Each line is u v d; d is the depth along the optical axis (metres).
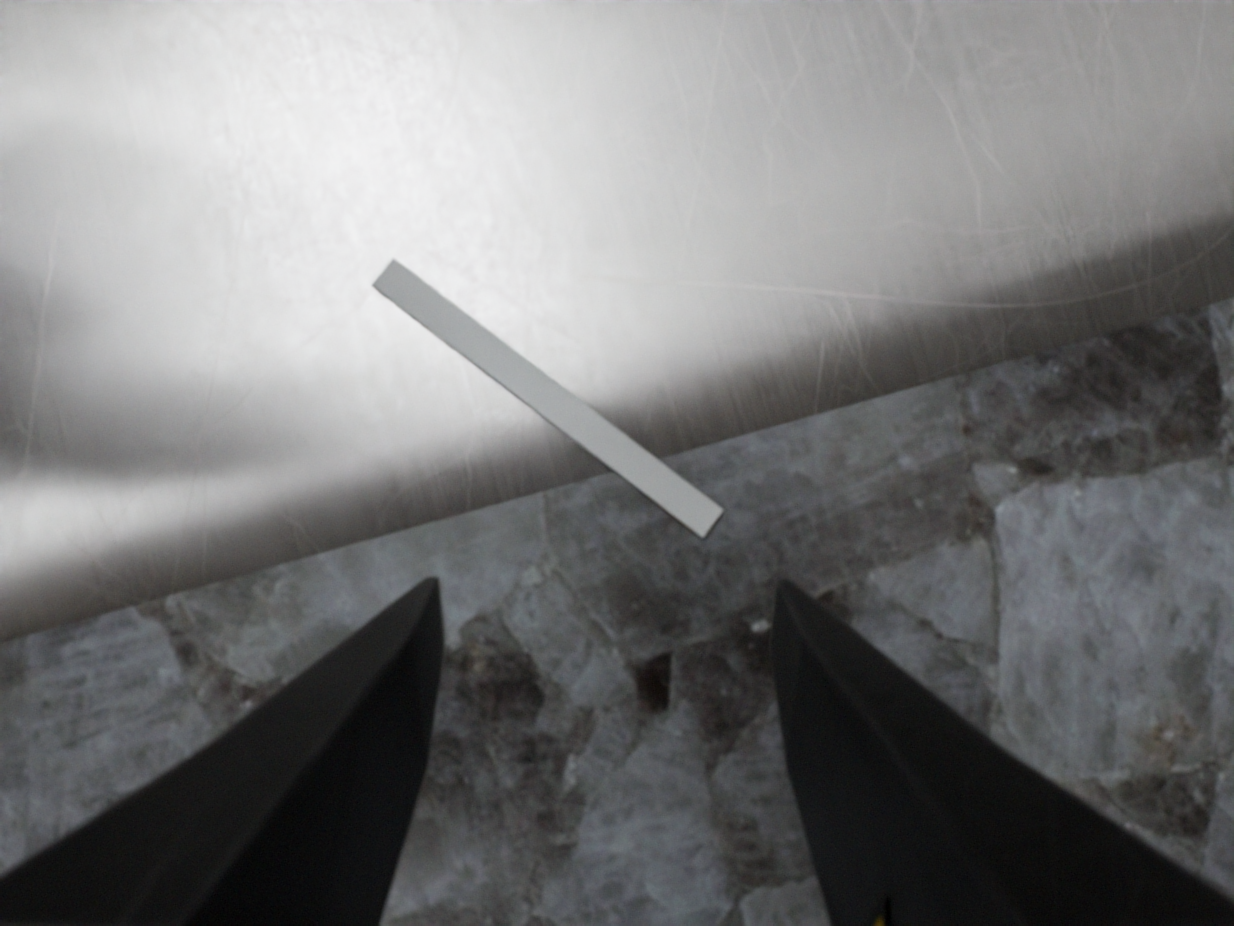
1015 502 0.158
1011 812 0.067
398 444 0.153
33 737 0.145
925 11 0.163
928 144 0.161
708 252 0.158
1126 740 0.156
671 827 0.151
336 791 0.078
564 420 0.152
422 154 0.156
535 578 0.152
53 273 0.151
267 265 0.153
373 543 0.150
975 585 0.156
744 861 0.151
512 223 0.156
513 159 0.156
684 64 0.159
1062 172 0.163
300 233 0.154
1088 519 0.158
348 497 0.152
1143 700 0.157
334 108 0.155
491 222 0.156
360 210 0.154
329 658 0.090
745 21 0.160
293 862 0.071
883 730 0.078
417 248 0.155
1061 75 0.164
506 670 0.151
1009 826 0.066
